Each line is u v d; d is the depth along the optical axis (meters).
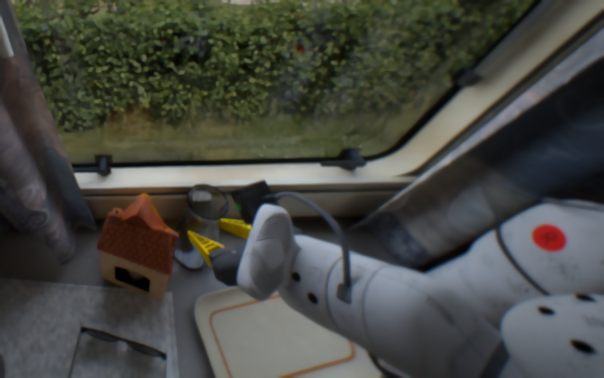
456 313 0.158
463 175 0.375
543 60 0.333
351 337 0.193
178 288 0.485
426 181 0.418
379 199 0.499
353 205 0.515
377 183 0.481
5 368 0.409
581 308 0.112
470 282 0.321
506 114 0.316
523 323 0.120
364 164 0.490
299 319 0.435
